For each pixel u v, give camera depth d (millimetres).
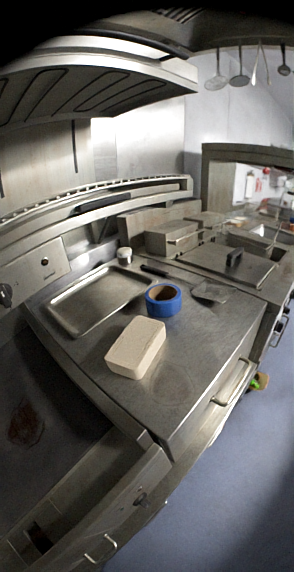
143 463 285
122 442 335
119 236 828
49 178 394
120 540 339
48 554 126
